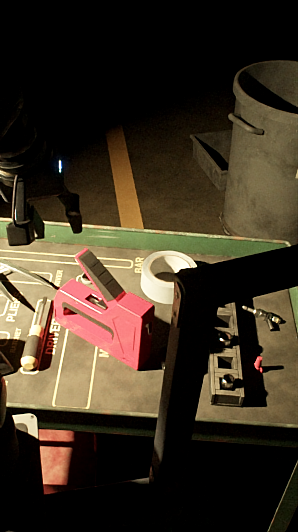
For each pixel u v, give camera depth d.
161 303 1.181
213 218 2.836
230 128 3.526
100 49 4.298
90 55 4.206
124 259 1.274
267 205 2.363
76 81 3.872
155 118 3.559
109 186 2.983
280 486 1.817
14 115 0.553
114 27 4.650
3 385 0.632
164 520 1.454
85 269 0.991
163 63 4.184
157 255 1.220
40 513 0.692
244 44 4.558
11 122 0.542
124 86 3.863
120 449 1.650
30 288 1.189
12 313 1.134
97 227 1.268
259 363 1.053
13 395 0.994
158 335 1.117
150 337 1.029
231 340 1.065
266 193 2.330
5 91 0.536
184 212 2.857
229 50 4.447
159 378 1.041
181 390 0.588
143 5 5.087
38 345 1.048
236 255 1.302
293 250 0.556
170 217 2.820
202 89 3.905
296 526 1.726
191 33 4.661
